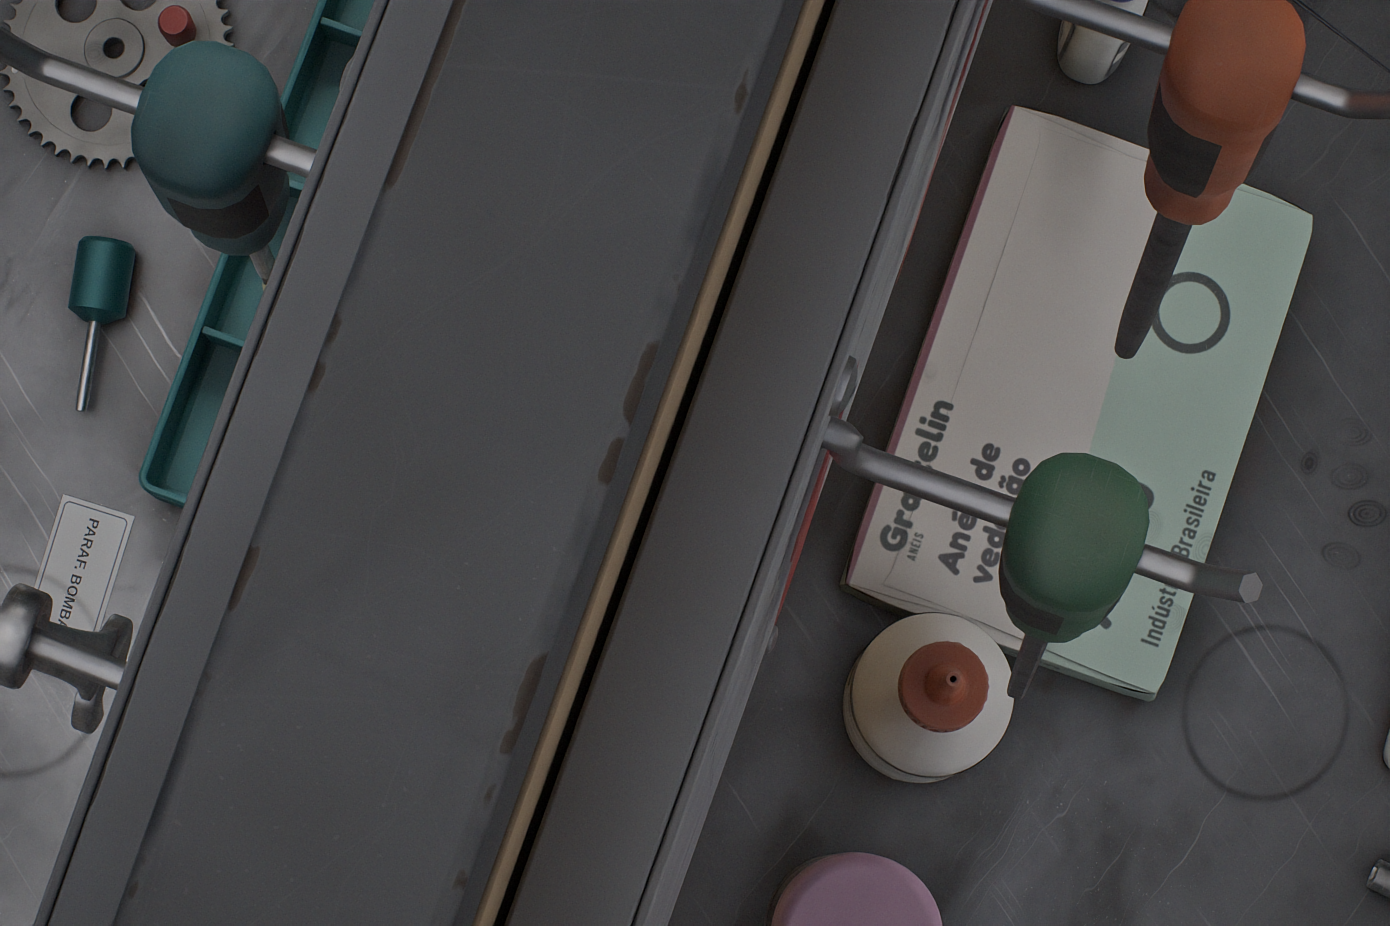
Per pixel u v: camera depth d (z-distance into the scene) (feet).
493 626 1.389
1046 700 4.170
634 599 1.621
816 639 4.180
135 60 4.239
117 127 4.238
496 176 1.413
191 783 1.381
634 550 1.690
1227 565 4.191
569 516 1.395
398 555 1.393
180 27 4.170
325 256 1.642
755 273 1.641
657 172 1.413
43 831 4.149
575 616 1.466
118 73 4.237
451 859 1.377
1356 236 4.244
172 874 1.376
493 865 1.507
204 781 1.381
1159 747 4.163
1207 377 4.123
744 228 1.660
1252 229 4.146
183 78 1.958
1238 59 1.891
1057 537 1.858
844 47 1.655
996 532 4.099
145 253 4.241
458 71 1.419
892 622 4.183
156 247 4.242
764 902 4.139
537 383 1.402
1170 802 4.154
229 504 1.627
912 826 4.151
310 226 1.644
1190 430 4.115
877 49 1.655
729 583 1.622
